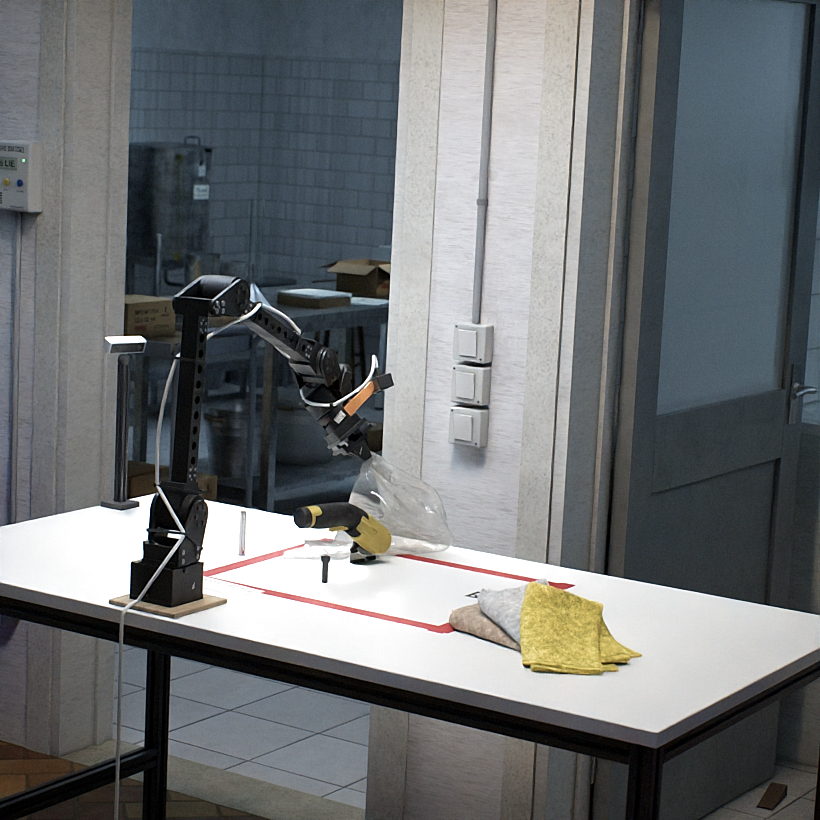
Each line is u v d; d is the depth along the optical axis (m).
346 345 8.950
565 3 4.247
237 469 7.843
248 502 7.499
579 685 3.311
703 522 4.872
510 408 4.425
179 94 11.351
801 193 5.055
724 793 5.131
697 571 4.879
